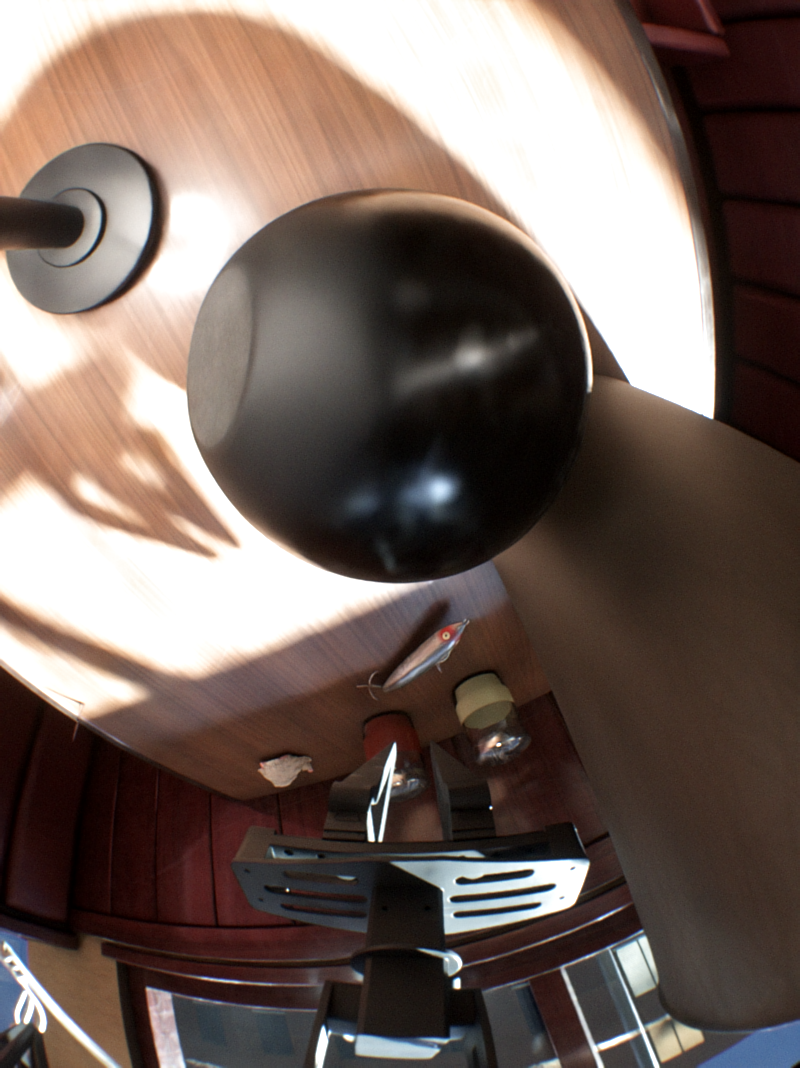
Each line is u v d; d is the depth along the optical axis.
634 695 0.104
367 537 0.103
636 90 0.125
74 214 0.104
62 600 0.245
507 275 0.083
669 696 0.091
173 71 0.091
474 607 0.346
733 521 0.098
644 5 0.140
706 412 0.285
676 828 0.071
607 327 0.226
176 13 0.065
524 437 0.092
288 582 0.284
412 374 0.080
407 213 0.080
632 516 0.132
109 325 0.162
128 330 0.167
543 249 0.191
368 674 0.368
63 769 0.556
